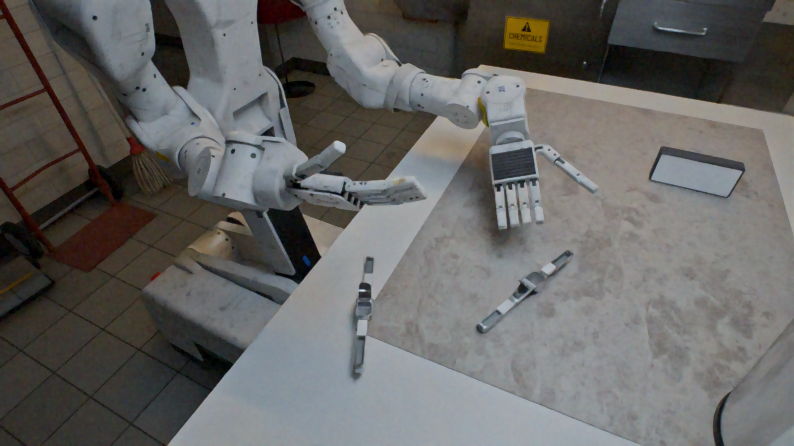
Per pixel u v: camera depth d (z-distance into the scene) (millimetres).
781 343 435
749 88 2161
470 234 807
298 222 1161
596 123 1100
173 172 814
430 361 617
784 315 657
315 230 1457
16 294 1684
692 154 857
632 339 633
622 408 558
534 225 821
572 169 741
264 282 1209
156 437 1329
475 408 565
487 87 813
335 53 931
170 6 764
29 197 1966
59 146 2022
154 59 3655
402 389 587
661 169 890
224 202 666
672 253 759
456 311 678
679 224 814
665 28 1707
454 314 674
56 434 1338
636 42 1821
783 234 788
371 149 2521
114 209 2151
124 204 2179
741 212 836
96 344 1581
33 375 1491
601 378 590
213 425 555
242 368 615
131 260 1898
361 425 552
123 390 1446
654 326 649
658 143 1025
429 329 655
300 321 673
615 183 913
